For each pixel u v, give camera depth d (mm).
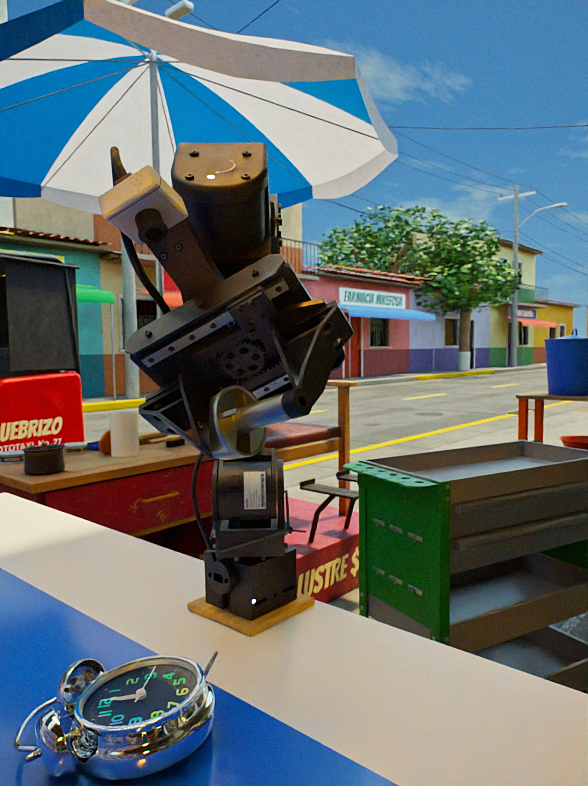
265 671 612
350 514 2796
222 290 350
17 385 3599
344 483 3012
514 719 528
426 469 1881
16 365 3621
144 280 374
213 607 744
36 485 1737
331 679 595
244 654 646
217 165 374
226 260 389
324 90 2446
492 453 2019
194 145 396
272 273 336
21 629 705
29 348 3682
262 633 694
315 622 720
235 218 371
